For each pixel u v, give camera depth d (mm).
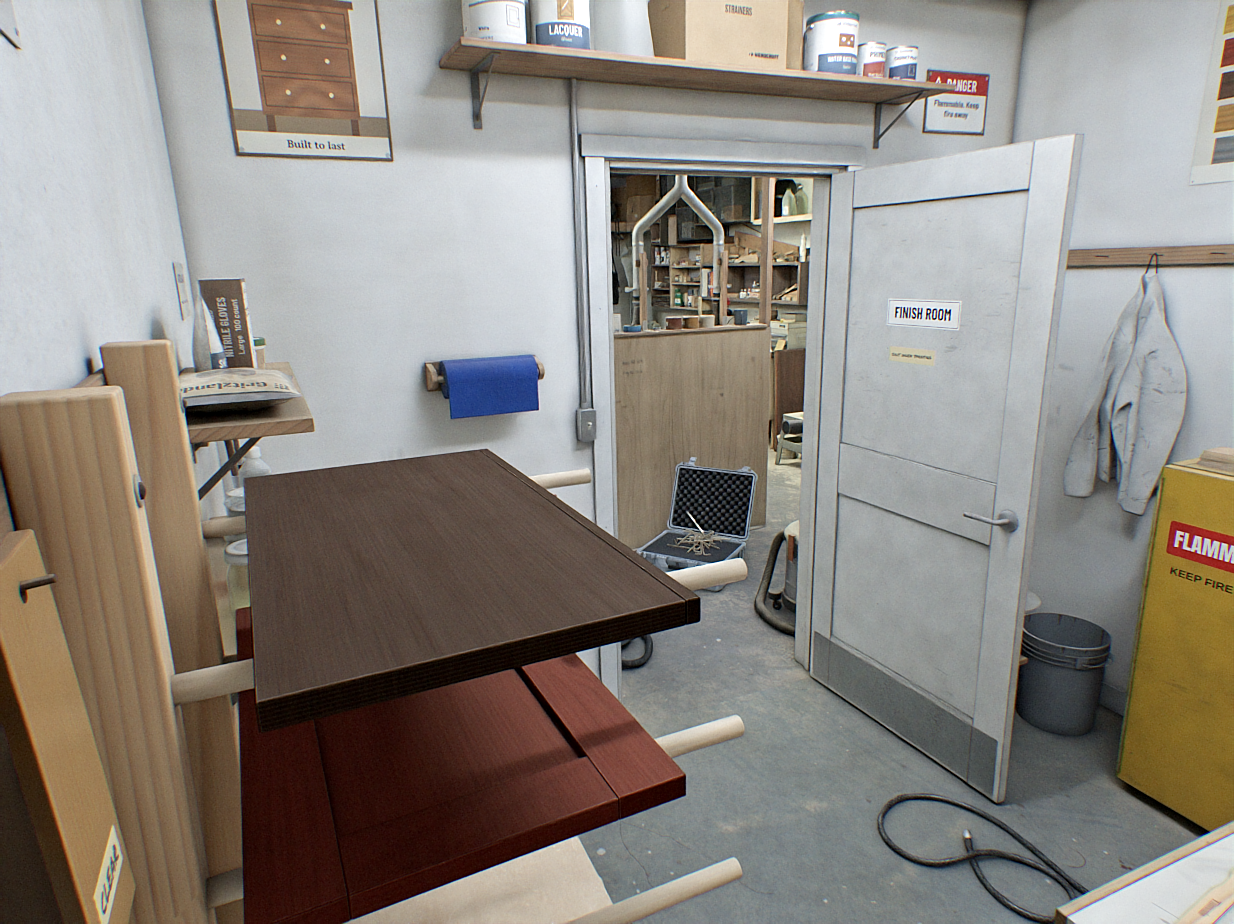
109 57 1172
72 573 436
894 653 2879
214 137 2021
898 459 2722
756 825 2483
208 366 1161
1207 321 2608
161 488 747
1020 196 2204
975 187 2317
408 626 504
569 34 2133
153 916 496
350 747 642
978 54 2999
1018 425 2291
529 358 2387
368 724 674
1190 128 2589
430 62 2195
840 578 3089
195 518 765
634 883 2264
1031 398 2243
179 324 1609
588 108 2411
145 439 733
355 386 2298
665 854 2370
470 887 877
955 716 2651
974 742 2595
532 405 2398
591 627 504
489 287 2401
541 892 867
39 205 626
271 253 2132
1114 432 2801
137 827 480
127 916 371
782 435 6730
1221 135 2511
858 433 2891
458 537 667
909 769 2740
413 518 720
